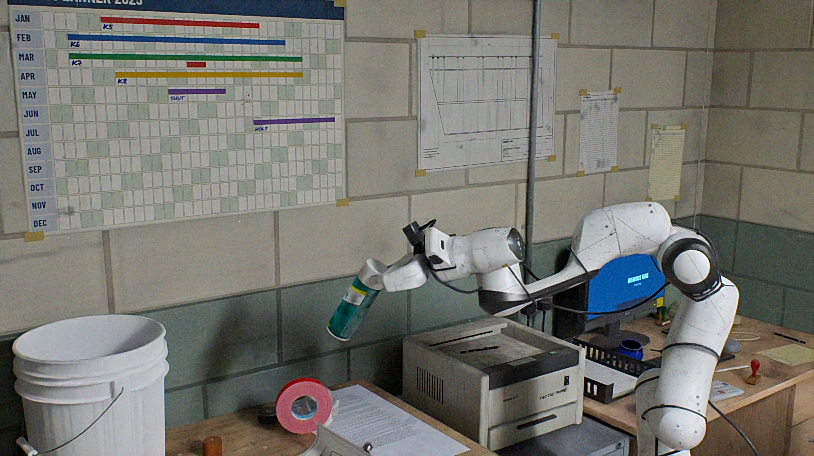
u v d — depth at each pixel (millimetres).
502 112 2592
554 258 2861
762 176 3127
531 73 2641
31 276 1816
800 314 3066
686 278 1555
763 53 3069
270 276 2184
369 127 2297
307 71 2146
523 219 2735
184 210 2003
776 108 3053
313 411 2062
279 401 2012
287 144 2145
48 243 1826
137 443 1673
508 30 2555
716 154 3276
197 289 2062
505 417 2127
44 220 1809
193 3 1932
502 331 2523
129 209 1920
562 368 2222
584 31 2763
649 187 3118
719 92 3235
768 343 2926
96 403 1600
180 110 1955
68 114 1803
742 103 3161
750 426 2812
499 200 2653
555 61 2699
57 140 1798
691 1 3094
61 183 1818
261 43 2054
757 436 2795
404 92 2351
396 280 1610
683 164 3236
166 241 1992
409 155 2399
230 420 2122
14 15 1706
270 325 2209
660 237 1619
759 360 2754
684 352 1632
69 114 1804
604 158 2930
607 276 2777
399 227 2422
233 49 2011
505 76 2574
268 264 2174
